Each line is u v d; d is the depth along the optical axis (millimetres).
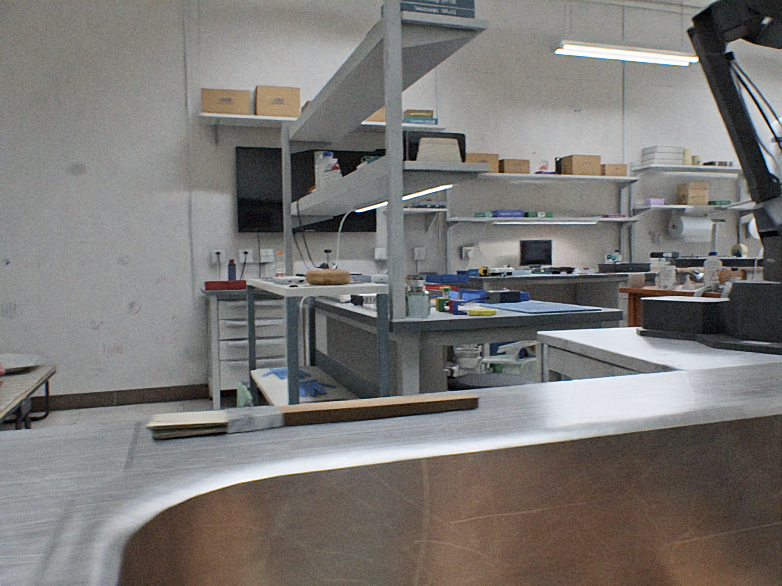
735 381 342
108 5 4053
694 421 267
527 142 5027
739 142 830
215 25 4260
